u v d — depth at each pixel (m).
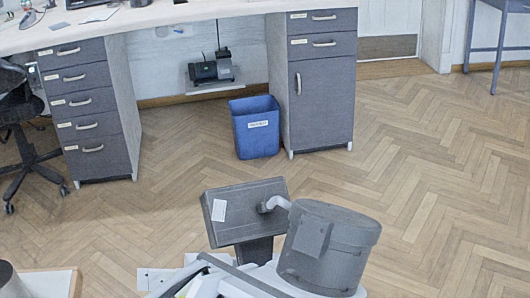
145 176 2.484
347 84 2.356
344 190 2.306
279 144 2.716
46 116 2.351
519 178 2.280
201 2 2.104
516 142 2.605
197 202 2.272
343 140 2.546
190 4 2.085
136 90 3.150
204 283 0.228
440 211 2.109
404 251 1.899
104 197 2.324
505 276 1.690
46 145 2.832
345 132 2.519
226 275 0.246
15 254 1.917
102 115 2.164
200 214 2.190
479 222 2.010
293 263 0.265
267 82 3.333
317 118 2.433
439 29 3.415
